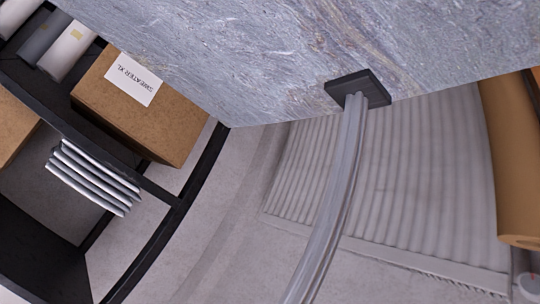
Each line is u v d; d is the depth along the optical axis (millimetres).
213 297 652
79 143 536
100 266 789
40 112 550
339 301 271
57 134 986
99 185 556
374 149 443
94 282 757
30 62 848
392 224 261
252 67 274
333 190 131
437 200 187
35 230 727
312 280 92
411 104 376
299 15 176
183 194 521
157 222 886
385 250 236
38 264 524
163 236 468
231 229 812
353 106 162
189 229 882
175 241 857
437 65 86
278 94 274
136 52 460
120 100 629
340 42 158
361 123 147
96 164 579
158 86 653
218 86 364
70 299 432
